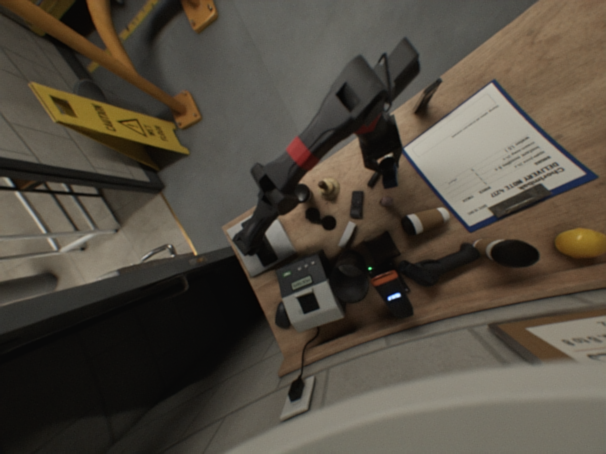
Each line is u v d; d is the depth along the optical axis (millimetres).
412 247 639
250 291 1846
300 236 734
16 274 2437
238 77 1722
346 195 679
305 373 669
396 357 538
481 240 575
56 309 449
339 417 193
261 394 711
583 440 148
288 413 551
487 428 159
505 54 569
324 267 621
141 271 573
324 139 343
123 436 1130
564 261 567
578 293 521
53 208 2291
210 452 635
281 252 739
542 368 163
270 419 592
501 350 452
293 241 743
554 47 552
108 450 1095
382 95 336
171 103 1711
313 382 598
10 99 1508
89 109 1496
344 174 676
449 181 600
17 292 2175
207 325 1662
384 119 436
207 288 1804
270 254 741
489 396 158
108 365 1188
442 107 600
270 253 740
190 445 720
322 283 590
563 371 158
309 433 197
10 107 1482
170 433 865
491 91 572
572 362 162
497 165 575
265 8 1627
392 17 1425
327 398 538
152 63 1903
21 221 2378
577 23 545
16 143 1394
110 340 1226
